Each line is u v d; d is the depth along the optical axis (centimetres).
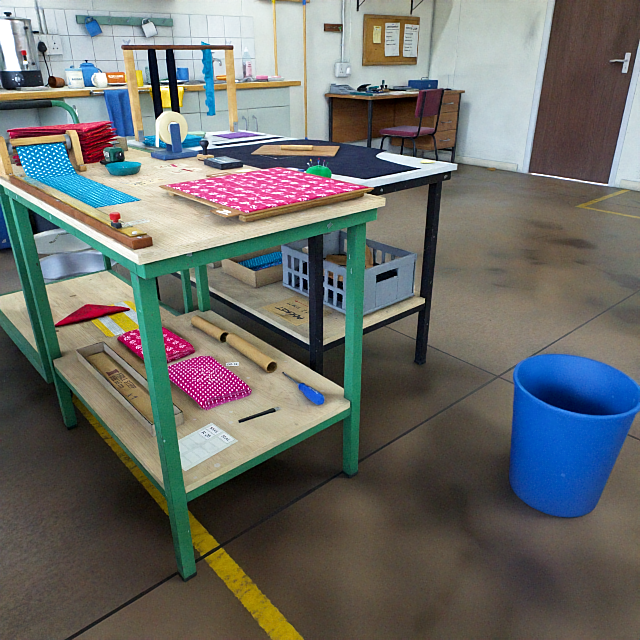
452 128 570.7
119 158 157.4
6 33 320.8
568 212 419.0
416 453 167.8
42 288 159.3
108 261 263.2
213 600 123.0
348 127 547.5
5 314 220.0
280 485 155.7
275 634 115.7
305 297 204.7
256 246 105.3
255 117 414.9
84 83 362.7
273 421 139.1
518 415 142.3
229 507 148.3
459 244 350.6
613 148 488.9
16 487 155.6
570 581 126.9
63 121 341.5
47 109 357.5
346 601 122.6
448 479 157.5
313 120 524.9
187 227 102.6
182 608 121.3
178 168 155.9
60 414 187.1
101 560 133.0
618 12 456.3
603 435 129.7
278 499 150.8
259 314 192.9
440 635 115.3
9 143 141.7
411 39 571.2
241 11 443.1
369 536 139.1
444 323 248.3
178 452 113.4
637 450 168.5
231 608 121.2
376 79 559.8
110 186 135.0
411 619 118.6
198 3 418.8
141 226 103.4
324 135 539.4
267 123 426.9
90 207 109.0
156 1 398.8
